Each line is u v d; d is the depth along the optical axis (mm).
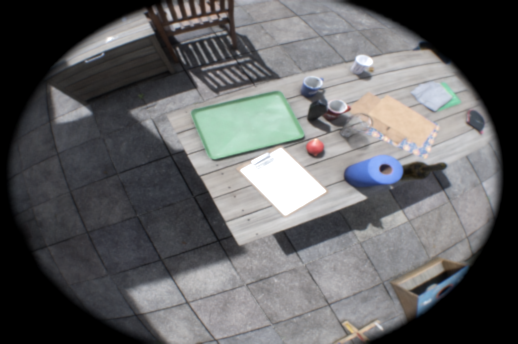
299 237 1563
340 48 1888
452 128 930
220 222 1579
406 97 956
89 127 1714
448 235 1566
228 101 917
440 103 927
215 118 920
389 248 1549
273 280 1503
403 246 1551
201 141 903
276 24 1940
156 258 1524
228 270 1514
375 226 1581
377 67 987
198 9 1491
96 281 1478
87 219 1570
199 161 887
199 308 1456
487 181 1655
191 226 1571
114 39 1275
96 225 1563
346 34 1929
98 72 1443
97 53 1251
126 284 1481
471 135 926
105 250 1528
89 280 1480
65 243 1529
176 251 1536
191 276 1503
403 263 1526
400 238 1563
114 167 1655
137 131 1707
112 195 1608
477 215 1596
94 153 1670
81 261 1506
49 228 1549
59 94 1781
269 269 1518
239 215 847
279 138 905
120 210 1587
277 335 1418
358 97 950
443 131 926
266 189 864
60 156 1664
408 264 1524
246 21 1946
